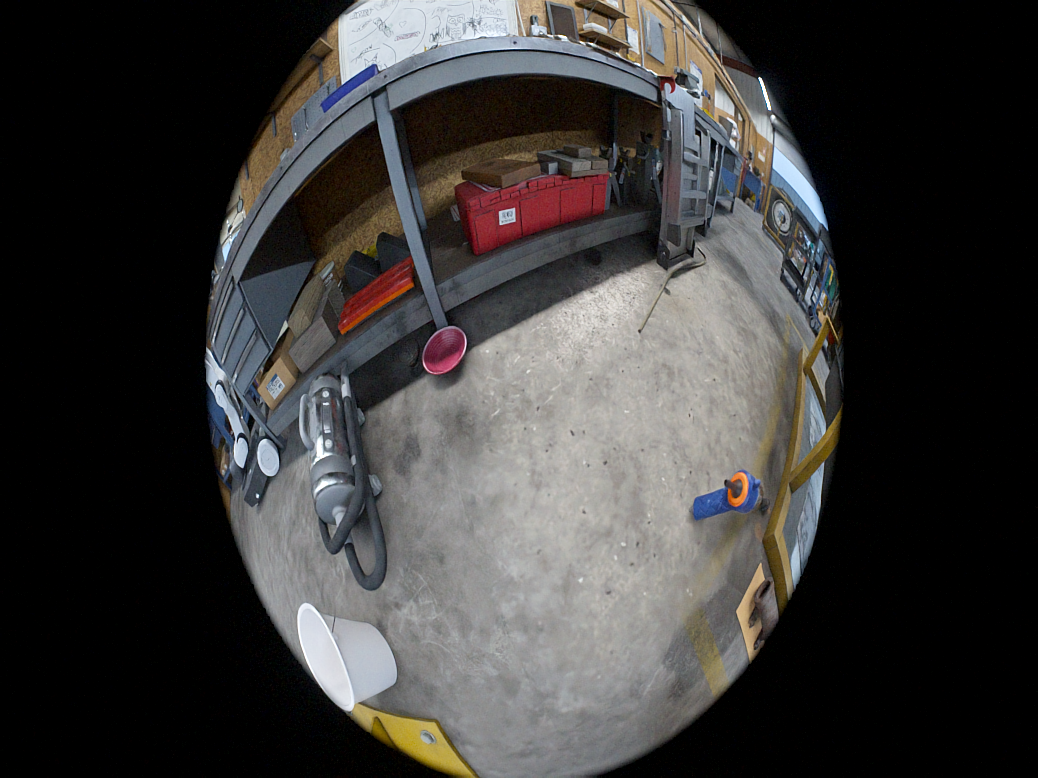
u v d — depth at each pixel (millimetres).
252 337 329
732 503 318
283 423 636
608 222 1034
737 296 963
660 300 968
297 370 701
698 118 714
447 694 261
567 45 406
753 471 453
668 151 744
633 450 627
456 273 854
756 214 2714
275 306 496
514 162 860
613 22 715
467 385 820
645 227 1176
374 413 787
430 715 193
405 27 413
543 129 1310
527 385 795
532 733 186
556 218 973
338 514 392
